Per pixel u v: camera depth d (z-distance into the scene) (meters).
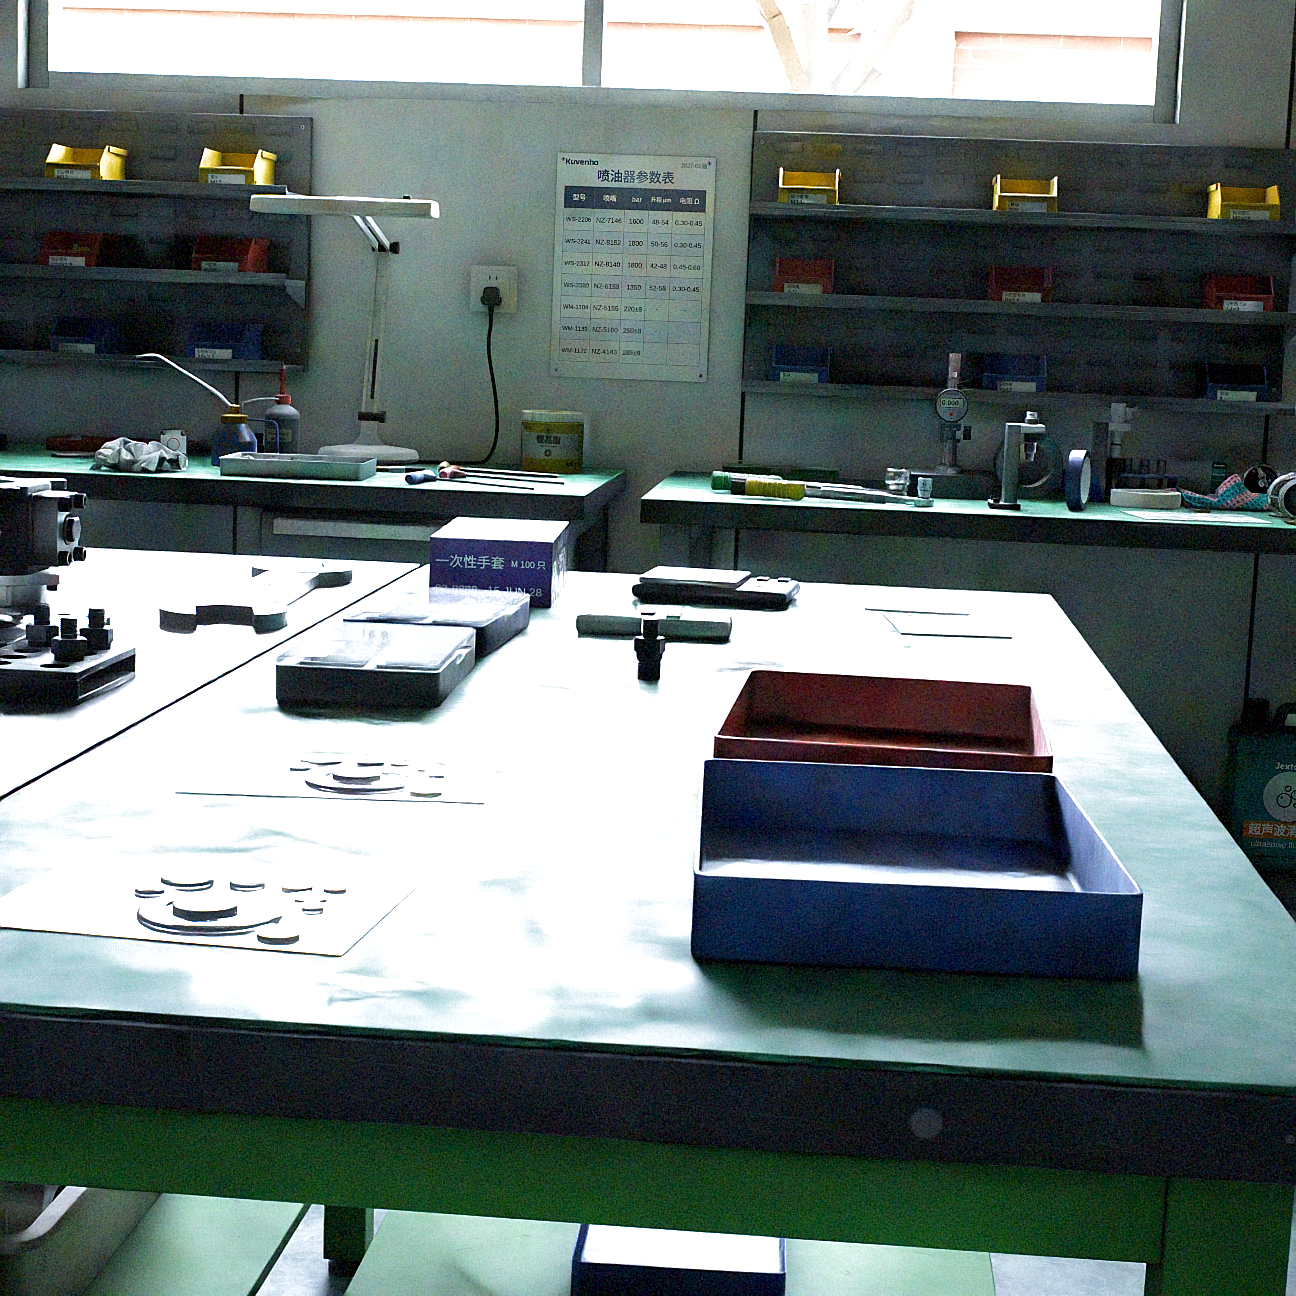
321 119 4.403
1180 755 4.424
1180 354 4.300
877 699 1.638
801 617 2.274
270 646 1.945
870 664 1.974
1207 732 4.414
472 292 4.388
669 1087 0.913
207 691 1.704
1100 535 3.666
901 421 4.385
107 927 1.049
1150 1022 0.969
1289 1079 0.900
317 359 4.467
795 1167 0.949
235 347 4.300
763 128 4.333
